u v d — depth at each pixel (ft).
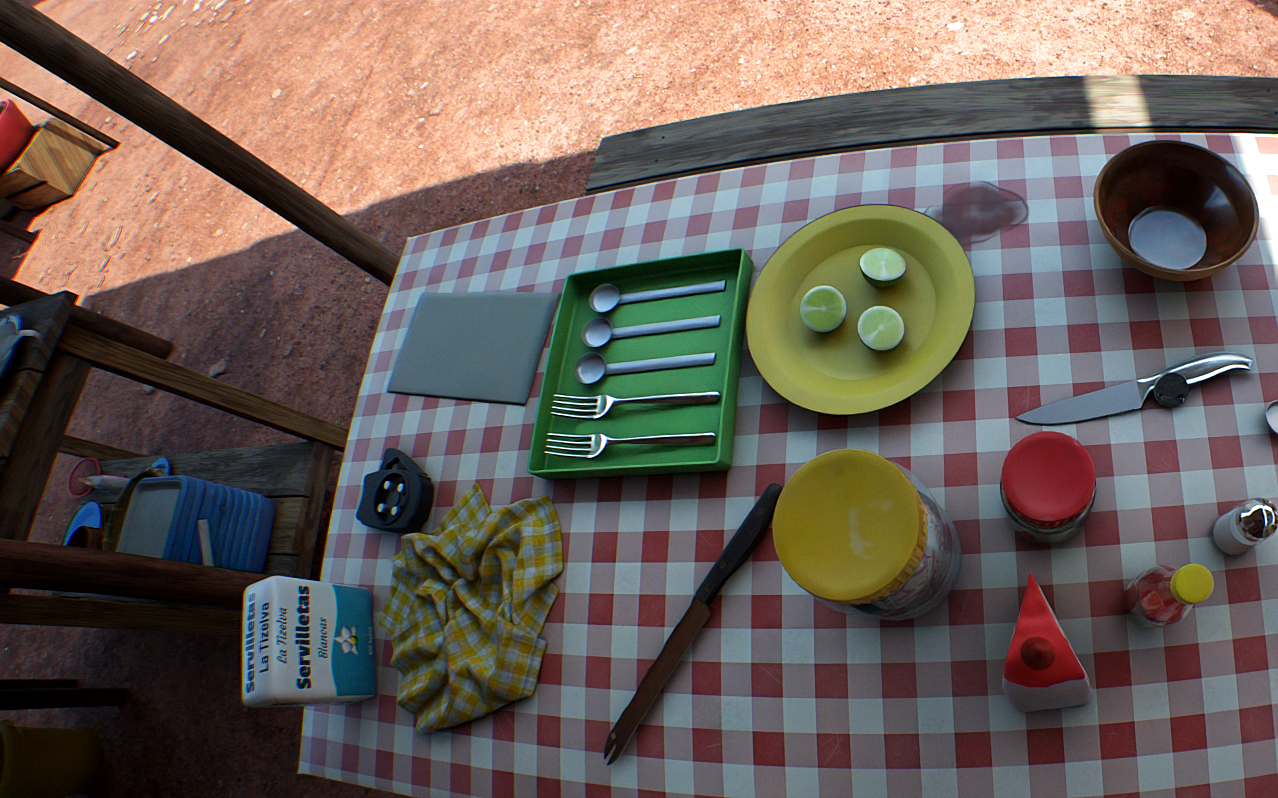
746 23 5.947
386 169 5.568
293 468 3.854
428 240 2.225
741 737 1.646
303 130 5.960
